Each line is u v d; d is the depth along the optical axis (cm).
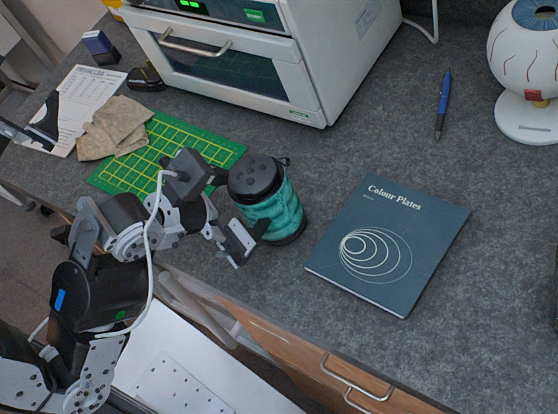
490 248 75.2
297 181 90.5
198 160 64.5
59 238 212.1
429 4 98.3
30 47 198.6
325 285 79.5
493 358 67.9
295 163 92.6
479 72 91.1
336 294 78.3
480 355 68.5
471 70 91.8
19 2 195.4
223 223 90.5
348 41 88.6
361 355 72.8
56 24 193.6
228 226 72.1
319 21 81.1
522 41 69.3
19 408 64.3
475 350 69.0
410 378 69.5
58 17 188.2
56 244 221.2
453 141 85.7
